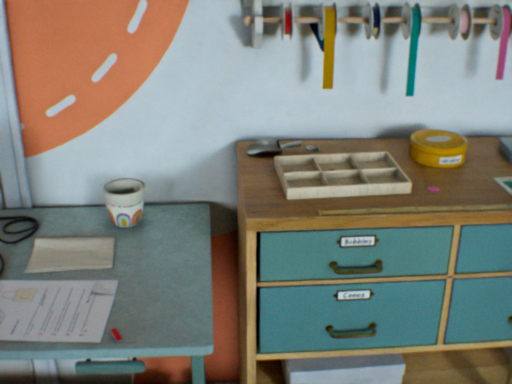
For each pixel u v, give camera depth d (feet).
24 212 5.779
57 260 5.041
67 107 5.637
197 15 5.395
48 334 4.246
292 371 5.471
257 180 5.072
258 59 5.575
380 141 5.796
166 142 5.822
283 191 4.901
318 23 5.332
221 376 6.896
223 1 5.362
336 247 4.695
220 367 6.848
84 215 5.730
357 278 4.826
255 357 5.052
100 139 5.772
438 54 5.648
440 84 5.758
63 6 5.293
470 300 4.957
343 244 4.688
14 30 5.343
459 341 5.109
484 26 5.569
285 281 4.795
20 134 5.667
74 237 5.312
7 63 5.384
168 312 4.480
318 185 4.953
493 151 5.603
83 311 4.475
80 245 5.221
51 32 5.371
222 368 6.854
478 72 5.733
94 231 5.478
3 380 6.779
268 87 5.679
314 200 4.769
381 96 5.772
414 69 5.303
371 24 5.126
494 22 5.269
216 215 6.138
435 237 4.714
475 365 6.073
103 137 5.767
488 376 5.932
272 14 5.429
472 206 4.674
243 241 5.071
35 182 5.895
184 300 4.606
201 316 4.441
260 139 5.865
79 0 5.283
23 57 5.438
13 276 4.861
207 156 5.899
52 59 5.462
